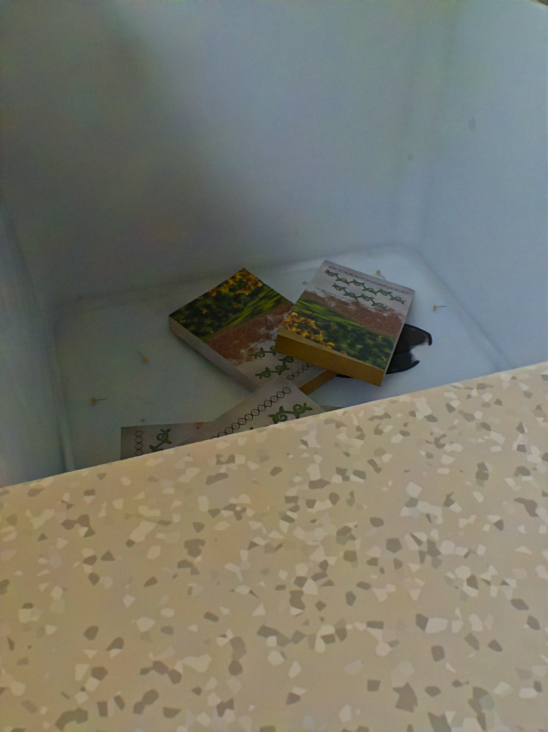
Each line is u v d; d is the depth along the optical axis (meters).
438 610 0.160
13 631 0.156
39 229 0.762
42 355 0.704
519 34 0.659
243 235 0.841
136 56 0.695
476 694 0.146
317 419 0.202
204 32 0.701
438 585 0.164
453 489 0.184
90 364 0.757
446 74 0.779
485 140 0.732
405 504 0.181
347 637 0.155
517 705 0.145
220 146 0.771
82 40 0.672
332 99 0.779
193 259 0.839
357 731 0.141
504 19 0.676
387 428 0.199
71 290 0.814
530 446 0.195
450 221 0.817
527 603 0.161
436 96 0.799
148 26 0.683
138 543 0.172
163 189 0.779
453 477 0.187
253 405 0.572
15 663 0.150
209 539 0.173
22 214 0.743
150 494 0.182
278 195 0.825
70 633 0.155
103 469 0.188
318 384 0.730
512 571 0.167
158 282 0.843
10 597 0.161
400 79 0.790
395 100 0.802
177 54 0.705
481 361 0.765
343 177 0.838
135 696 0.146
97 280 0.817
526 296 0.708
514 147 0.690
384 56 0.770
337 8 0.726
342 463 0.190
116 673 0.149
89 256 0.798
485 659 0.152
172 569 0.167
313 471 0.188
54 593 0.162
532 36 0.643
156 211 0.791
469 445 0.195
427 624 0.157
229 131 0.765
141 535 0.173
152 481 0.185
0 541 0.172
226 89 0.739
